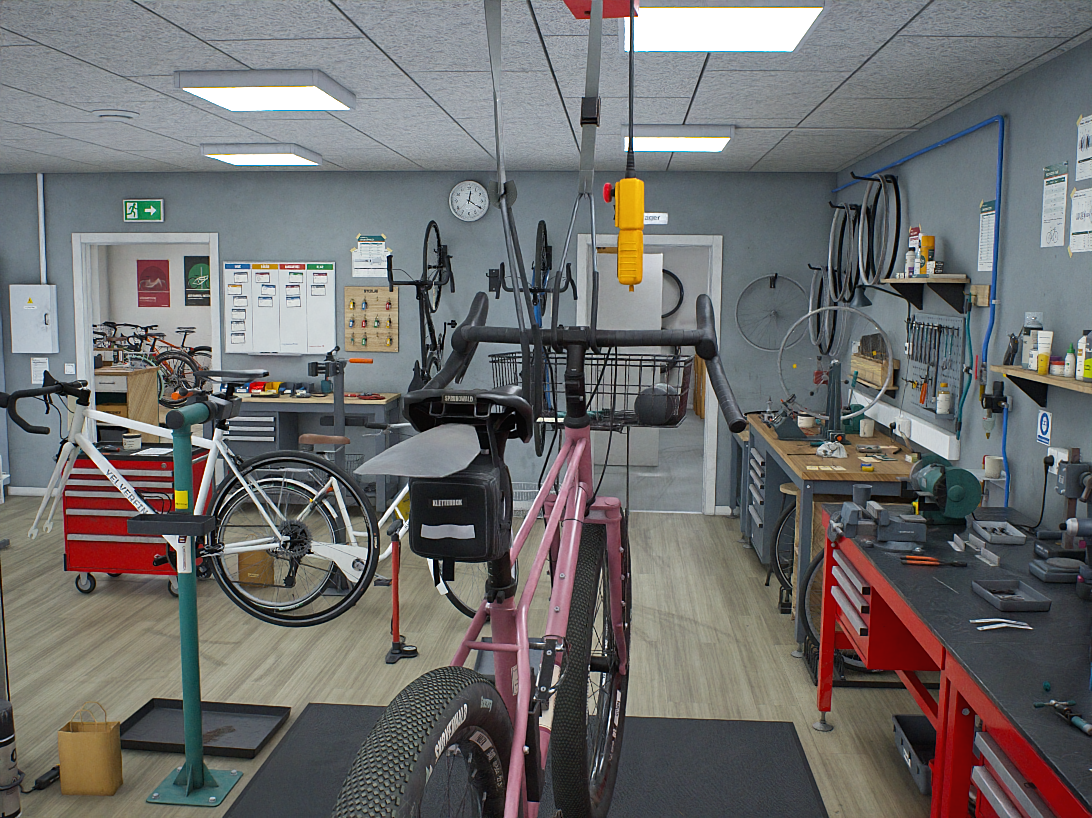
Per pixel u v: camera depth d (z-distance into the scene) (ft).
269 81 13.707
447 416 3.875
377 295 26.464
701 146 19.358
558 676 5.654
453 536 3.755
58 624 17.417
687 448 37.303
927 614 8.869
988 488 14.434
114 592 19.287
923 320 17.575
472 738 3.959
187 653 11.557
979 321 14.934
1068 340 11.871
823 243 25.531
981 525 12.018
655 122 17.975
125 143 21.073
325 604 18.781
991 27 10.983
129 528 10.983
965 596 9.393
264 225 26.522
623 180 6.980
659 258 32.676
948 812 8.152
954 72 13.344
